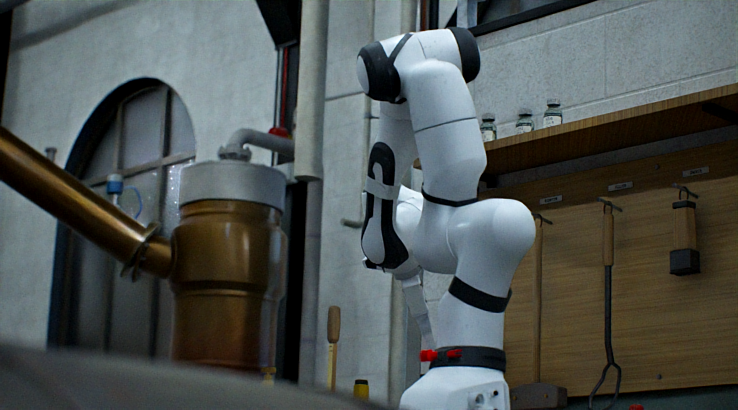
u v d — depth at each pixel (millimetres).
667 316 3623
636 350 3669
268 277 8265
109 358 823
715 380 3492
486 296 2559
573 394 3782
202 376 829
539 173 4035
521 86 4143
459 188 2647
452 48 2709
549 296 3899
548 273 3916
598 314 3774
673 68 3781
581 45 4015
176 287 8294
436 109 2610
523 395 3806
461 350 2528
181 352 8174
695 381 3531
